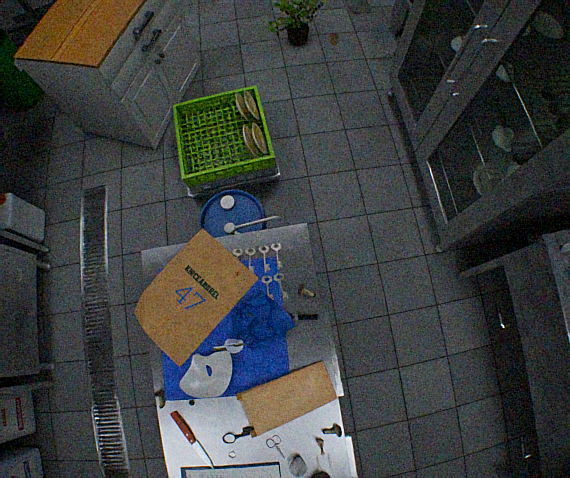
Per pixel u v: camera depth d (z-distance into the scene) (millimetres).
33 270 1725
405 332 1820
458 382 1750
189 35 1962
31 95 2130
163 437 968
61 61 1344
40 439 1662
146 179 2040
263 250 1107
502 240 1941
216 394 966
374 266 1907
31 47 1382
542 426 1200
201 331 1041
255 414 928
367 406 1729
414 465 1647
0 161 2100
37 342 1651
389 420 1709
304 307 1064
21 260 1630
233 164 1711
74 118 1951
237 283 1075
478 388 1739
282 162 2059
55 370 1763
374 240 1942
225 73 2230
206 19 2371
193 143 1847
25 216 1785
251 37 2313
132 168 2060
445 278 1888
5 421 1454
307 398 977
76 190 2030
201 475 937
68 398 1727
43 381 1672
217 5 2410
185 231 1959
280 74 2223
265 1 2414
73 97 1672
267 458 955
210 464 944
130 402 1730
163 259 1101
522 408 1703
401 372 1769
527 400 1713
